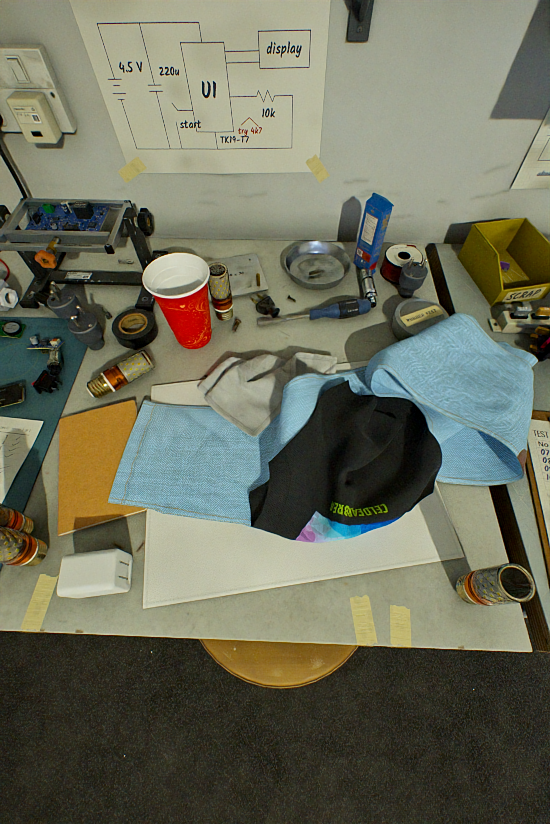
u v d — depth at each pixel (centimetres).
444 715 98.8
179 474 40.9
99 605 34.9
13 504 39.7
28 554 33.9
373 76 45.6
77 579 31.9
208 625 34.1
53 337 51.9
